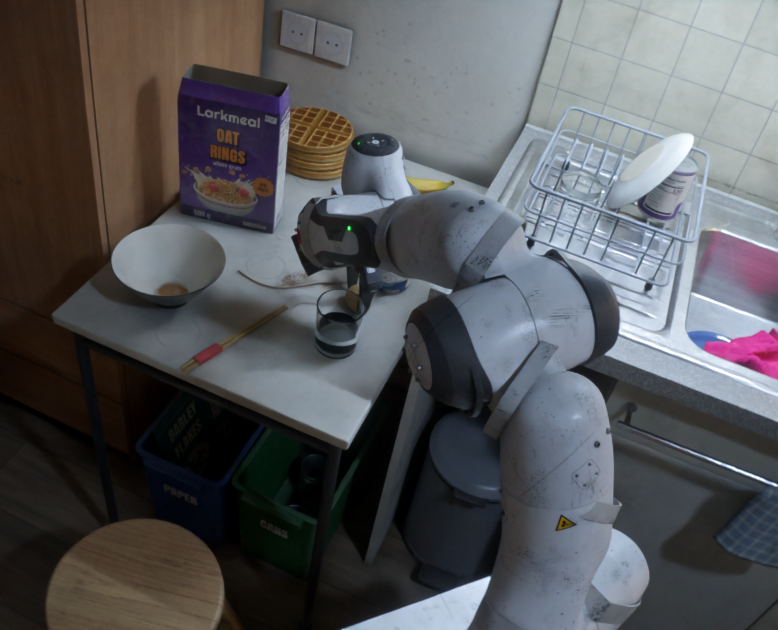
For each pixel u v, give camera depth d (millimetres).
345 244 968
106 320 1303
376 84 1735
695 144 1535
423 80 1686
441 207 819
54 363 1776
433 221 815
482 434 1708
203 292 1387
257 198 1479
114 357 1342
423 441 1944
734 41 1389
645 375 1171
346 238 962
